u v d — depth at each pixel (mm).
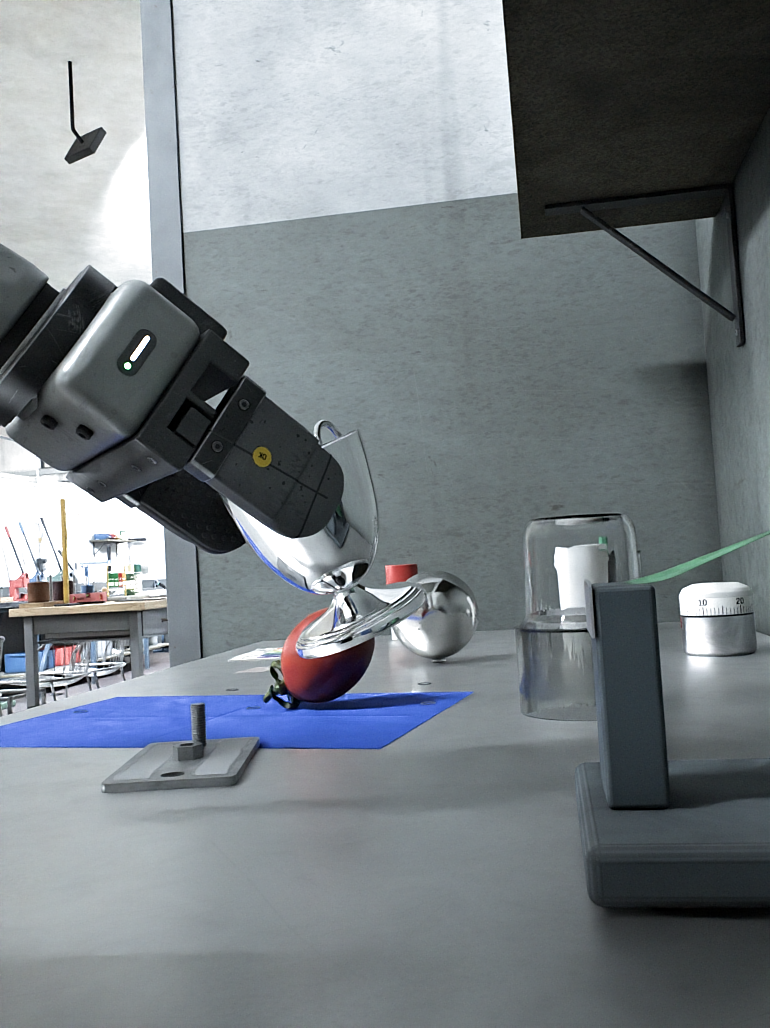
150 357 347
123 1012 209
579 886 273
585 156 1001
